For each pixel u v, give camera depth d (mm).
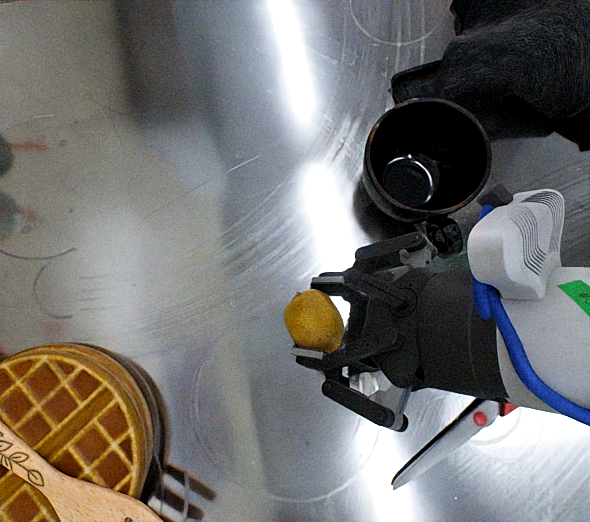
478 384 207
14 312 372
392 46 403
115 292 372
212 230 378
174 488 341
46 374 326
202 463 344
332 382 279
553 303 181
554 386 179
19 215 389
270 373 354
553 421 339
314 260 370
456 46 366
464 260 364
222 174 388
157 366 359
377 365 264
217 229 378
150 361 360
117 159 395
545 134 381
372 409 249
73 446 314
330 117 393
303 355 311
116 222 384
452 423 341
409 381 243
